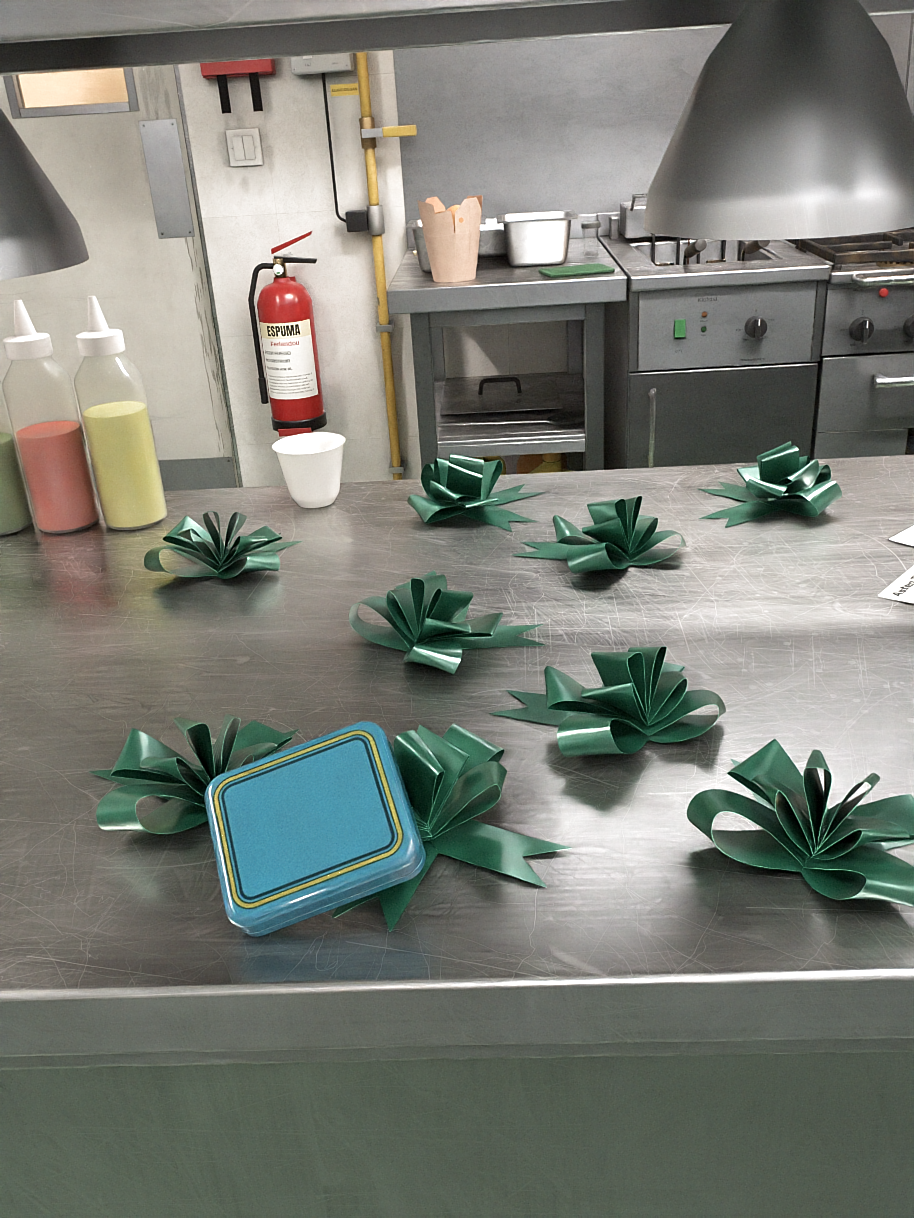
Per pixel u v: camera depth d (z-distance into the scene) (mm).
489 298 2210
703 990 465
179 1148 546
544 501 1012
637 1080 516
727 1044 495
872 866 491
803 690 673
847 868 491
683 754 617
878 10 745
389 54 2658
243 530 991
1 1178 560
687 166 609
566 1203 557
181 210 2883
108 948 501
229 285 2913
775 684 682
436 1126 534
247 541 884
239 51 766
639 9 748
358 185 2792
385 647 760
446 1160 545
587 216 2772
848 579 816
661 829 556
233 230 2850
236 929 507
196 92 2707
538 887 521
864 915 491
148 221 2899
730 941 481
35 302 3002
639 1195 552
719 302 2201
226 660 757
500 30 756
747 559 862
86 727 685
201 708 698
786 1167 540
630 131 2717
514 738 643
